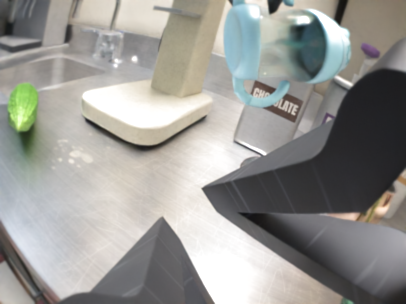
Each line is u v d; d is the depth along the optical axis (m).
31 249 0.160
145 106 0.376
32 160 0.251
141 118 0.336
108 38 0.707
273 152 0.054
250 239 0.255
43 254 0.162
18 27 0.829
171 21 0.397
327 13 0.488
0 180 0.202
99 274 0.171
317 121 0.369
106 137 0.345
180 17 0.388
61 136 0.313
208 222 0.262
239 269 0.218
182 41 0.405
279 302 0.192
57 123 0.338
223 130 0.476
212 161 0.369
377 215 0.253
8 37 0.799
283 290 0.205
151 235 0.055
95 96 0.363
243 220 0.066
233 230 0.261
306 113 0.592
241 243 0.247
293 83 0.356
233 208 0.067
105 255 0.189
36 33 0.758
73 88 0.473
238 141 0.438
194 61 0.419
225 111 0.574
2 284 0.683
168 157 0.346
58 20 0.755
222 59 0.634
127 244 0.207
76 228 0.200
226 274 0.209
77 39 0.840
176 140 0.394
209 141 0.421
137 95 0.408
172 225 0.244
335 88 0.330
